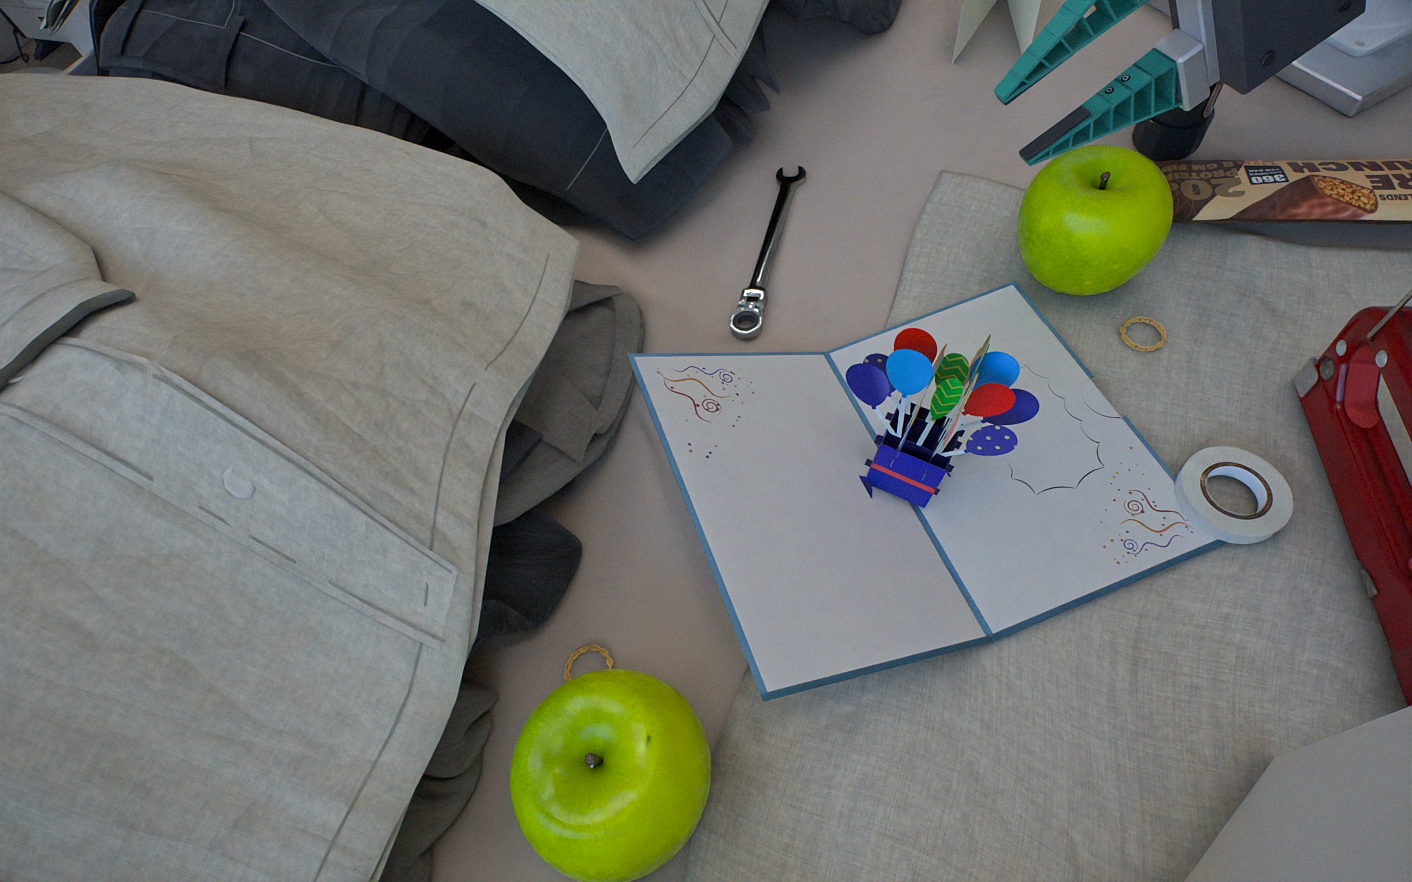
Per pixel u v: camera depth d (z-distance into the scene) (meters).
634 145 0.438
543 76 0.486
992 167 0.510
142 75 0.574
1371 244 0.442
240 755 0.258
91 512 0.248
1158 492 0.372
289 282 0.315
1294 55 0.332
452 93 0.483
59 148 0.411
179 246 0.318
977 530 0.372
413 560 0.291
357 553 0.281
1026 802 0.314
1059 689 0.335
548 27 0.428
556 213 0.516
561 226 0.528
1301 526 0.360
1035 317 0.435
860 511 0.368
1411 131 0.484
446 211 0.394
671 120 0.445
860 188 0.514
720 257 0.496
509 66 0.485
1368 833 0.203
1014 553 0.364
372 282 0.337
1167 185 0.395
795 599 0.322
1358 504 0.343
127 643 0.244
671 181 0.491
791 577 0.328
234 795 0.255
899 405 0.367
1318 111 0.503
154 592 0.251
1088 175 0.405
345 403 0.287
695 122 0.454
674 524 0.399
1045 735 0.326
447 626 0.294
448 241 0.381
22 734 0.226
